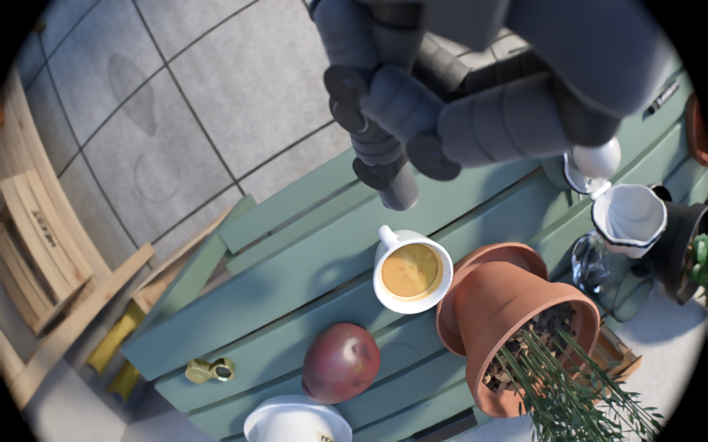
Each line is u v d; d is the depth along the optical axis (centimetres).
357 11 9.6
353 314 32.8
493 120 9.3
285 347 33.6
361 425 38.6
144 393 111.7
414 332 34.1
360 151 17.1
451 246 31.3
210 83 88.7
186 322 32.0
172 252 103.6
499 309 23.7
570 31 5.1
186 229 102.4
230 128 93.7
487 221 30.7
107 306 109.6
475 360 22.4
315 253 30.5
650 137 28.9
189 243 85.6
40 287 77.9
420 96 11.5
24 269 73.1
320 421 34.7
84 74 81.0
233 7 81.4
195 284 50.1
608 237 21.8
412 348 34.8
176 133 92.4
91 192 95.0
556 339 24.2
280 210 65.9
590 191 25.4
